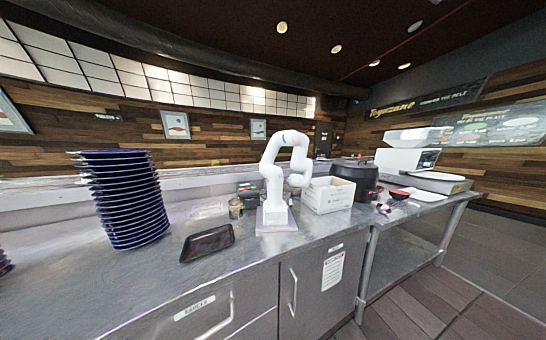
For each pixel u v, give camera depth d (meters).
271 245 0.473
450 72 2.553
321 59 2.447
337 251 0.605
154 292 0.341
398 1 1.621
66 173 2.251
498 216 2.283
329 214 0.677
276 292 0.496
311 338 0.684
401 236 1.394
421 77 2.831
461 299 1.104
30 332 0.313
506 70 2.205
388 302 1.017
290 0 1.508
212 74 2.624
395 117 3.205
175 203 0.799
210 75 2.615
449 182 1.032
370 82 3.424
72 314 0.325
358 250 0.685
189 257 0.427
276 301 0.509
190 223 0.603
